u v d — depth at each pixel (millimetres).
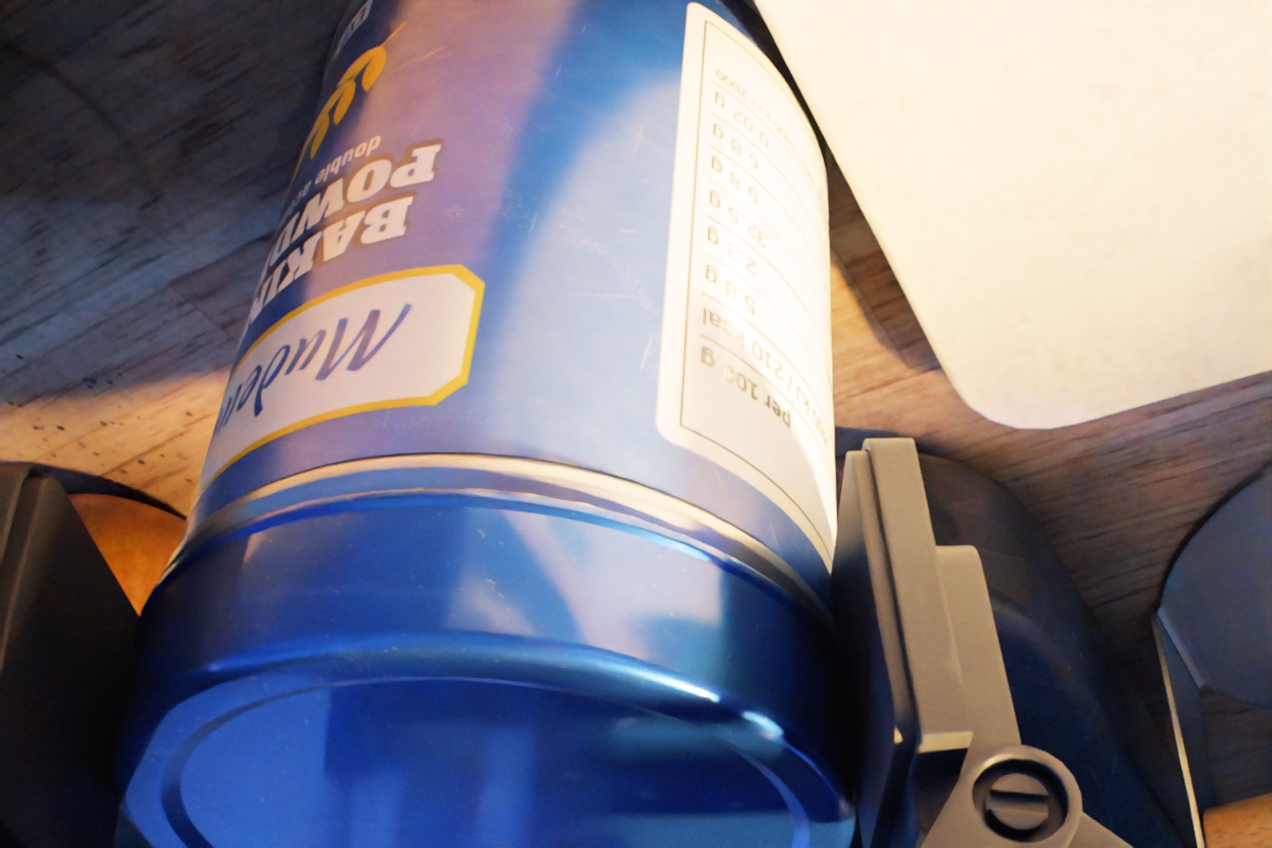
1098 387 249
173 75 197
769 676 136
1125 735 331
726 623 133
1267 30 185
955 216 212
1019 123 197
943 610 131
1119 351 241
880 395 272
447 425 131
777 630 140
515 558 123
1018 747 127
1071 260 221
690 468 140
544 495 129
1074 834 129
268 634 118
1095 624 330
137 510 268
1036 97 193
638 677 124
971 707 135
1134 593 341
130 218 219
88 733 131
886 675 128
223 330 243
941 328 233
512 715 129
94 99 198
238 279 233
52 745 123
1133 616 351
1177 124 199
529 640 119
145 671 126
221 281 233
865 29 182
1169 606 344
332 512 124
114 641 140
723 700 129
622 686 124
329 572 120
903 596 131
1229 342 240
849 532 146
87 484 277
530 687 125
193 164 211
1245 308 233
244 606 120
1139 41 186
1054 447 290
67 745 126
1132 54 188
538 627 120
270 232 225
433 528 123
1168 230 217
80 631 131
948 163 203
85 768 130
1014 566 274
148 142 206
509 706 128
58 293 231
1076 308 231
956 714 124
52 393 253
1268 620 353
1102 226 215
